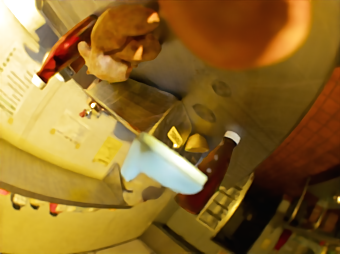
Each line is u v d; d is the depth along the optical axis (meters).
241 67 0.054
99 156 0.848
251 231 5.903
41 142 0.499
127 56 0.135
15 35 0.209
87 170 0.809
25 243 0.410
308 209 2.183
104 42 0.122
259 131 0.175
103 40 0.120
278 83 0.096
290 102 0.100
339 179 0.661
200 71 0.158
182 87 0.220
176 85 0.226
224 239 4.854
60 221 0.716
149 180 1.528
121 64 0.148
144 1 0.103
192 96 0.224
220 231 5.991
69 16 0.205
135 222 1.801
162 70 0.212
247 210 6.649
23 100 0.361
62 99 0.525
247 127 0.189
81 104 0.619
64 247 0.799
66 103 0.550
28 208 0.470
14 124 0.352
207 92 0.187
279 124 0.134
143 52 0.137
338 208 1.114
